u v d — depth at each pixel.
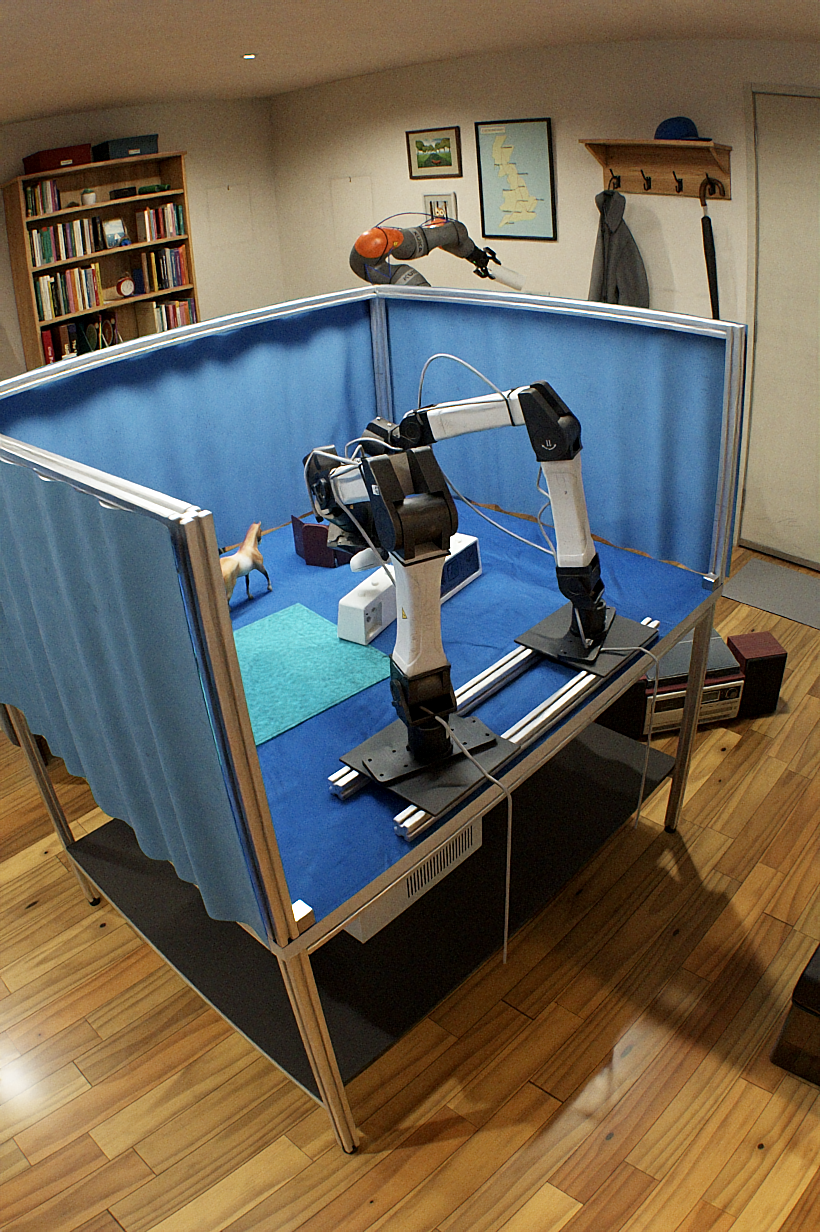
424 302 2.024
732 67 2.558
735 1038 1.522
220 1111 1.457
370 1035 1.395
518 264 3.773
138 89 3.272
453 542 1.780
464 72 3.423
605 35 2.722
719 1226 1.135
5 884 2.025
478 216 3.799
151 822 1.085
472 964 1.531
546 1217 1.217
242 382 1.917
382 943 1.592
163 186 3.951
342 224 4.449
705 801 2.196
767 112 2.567
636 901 1.911
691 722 1.912
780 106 2.514
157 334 1.673
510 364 1.935
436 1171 1.329
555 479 1.375
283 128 4.413
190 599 0.749
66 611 0.986
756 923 1.796
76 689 1.075
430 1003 1.455
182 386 1.795
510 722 1.368
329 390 2.114
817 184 2.583
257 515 2.090
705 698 2.426
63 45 2.049
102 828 1.910
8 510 0.999
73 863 1.882
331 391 2.119
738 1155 1.268
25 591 1.110
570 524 1.406
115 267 4.116
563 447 1.321
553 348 1.826
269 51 2.876
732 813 2.141
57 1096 1.455
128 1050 1.583
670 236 3.158
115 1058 1.561
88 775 1.191
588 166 3.258
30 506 0.929
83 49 2.182
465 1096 1.482
